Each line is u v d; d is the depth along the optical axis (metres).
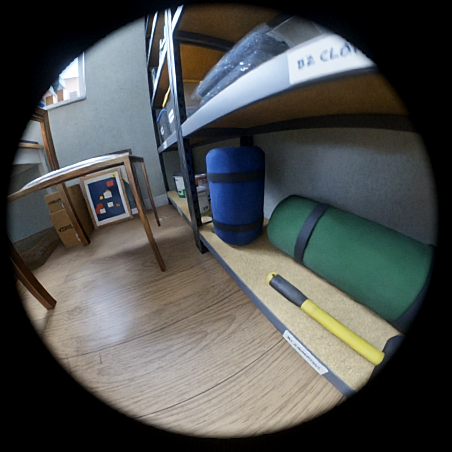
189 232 0.786
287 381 0.192
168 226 0.873
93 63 0.547
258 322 0.328
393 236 0.157
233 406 0.163
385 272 0.145
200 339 0.299
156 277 0.499
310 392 0.161
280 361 0.233
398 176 0.190
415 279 0.106
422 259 0.108
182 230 0.812
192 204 0.509
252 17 0.219
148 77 0.786
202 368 0.236
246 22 0.242
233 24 0.252
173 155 1.164
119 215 0.994
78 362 0.196
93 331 0.286
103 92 0.692
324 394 0.148
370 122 0.188
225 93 0.176
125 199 0.993
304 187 0.426
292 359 0.231
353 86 0.108
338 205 0.342
